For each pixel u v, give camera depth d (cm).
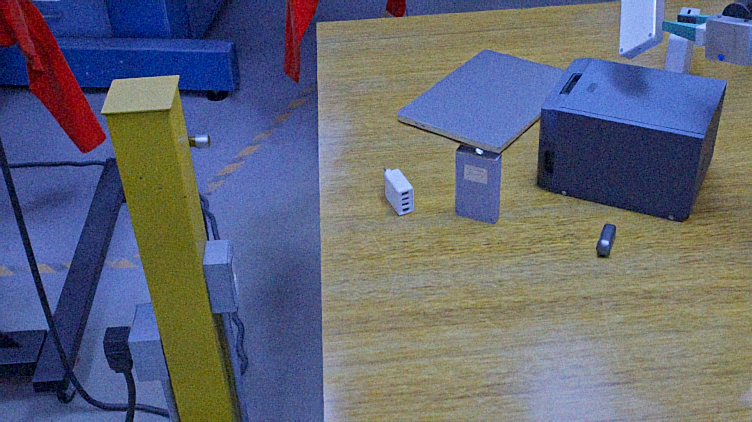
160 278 166.1
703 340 125.0
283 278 281.6
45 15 367.4
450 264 140.4
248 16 435.7
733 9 128.8
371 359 125.2
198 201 167.0
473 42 199.6
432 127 169.9
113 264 291.0
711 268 136.7
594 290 134.1
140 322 178.5
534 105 173.6
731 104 173.8
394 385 121.2
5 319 272.8
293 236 298.1
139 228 159.5
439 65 191.9
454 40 200.8
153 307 170.0
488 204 146.1
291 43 297.3
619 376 120.5
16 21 240.9
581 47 195.3
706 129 138.1
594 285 134.9
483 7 430.9
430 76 188.3
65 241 301.9
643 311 130.1
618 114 142.8
